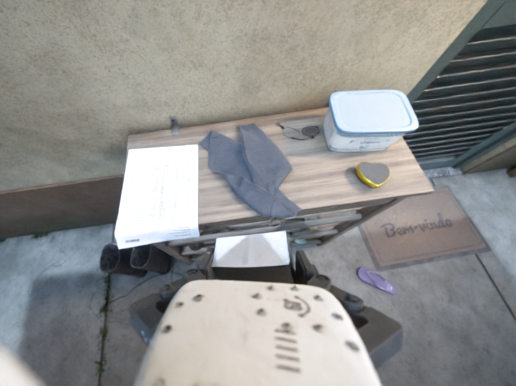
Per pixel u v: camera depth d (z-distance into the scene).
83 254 1.348
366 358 0.092
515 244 1.231
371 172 0.573
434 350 1.052
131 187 0.627
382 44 0.558
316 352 0.090
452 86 0.790
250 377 0.079
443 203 1.346
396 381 1.012
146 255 1.130
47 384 1.082
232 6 0.443
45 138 0.700
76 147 0.756
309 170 0.618
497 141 1.197
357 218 0.816
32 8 0.406
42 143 0.718
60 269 1.317
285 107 0.711
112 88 0.573
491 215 1.307
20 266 1.339
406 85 0.692
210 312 0.115
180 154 0.666
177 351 0.094
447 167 1.451
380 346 0.114
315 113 0.705
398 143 0.639
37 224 1.280
